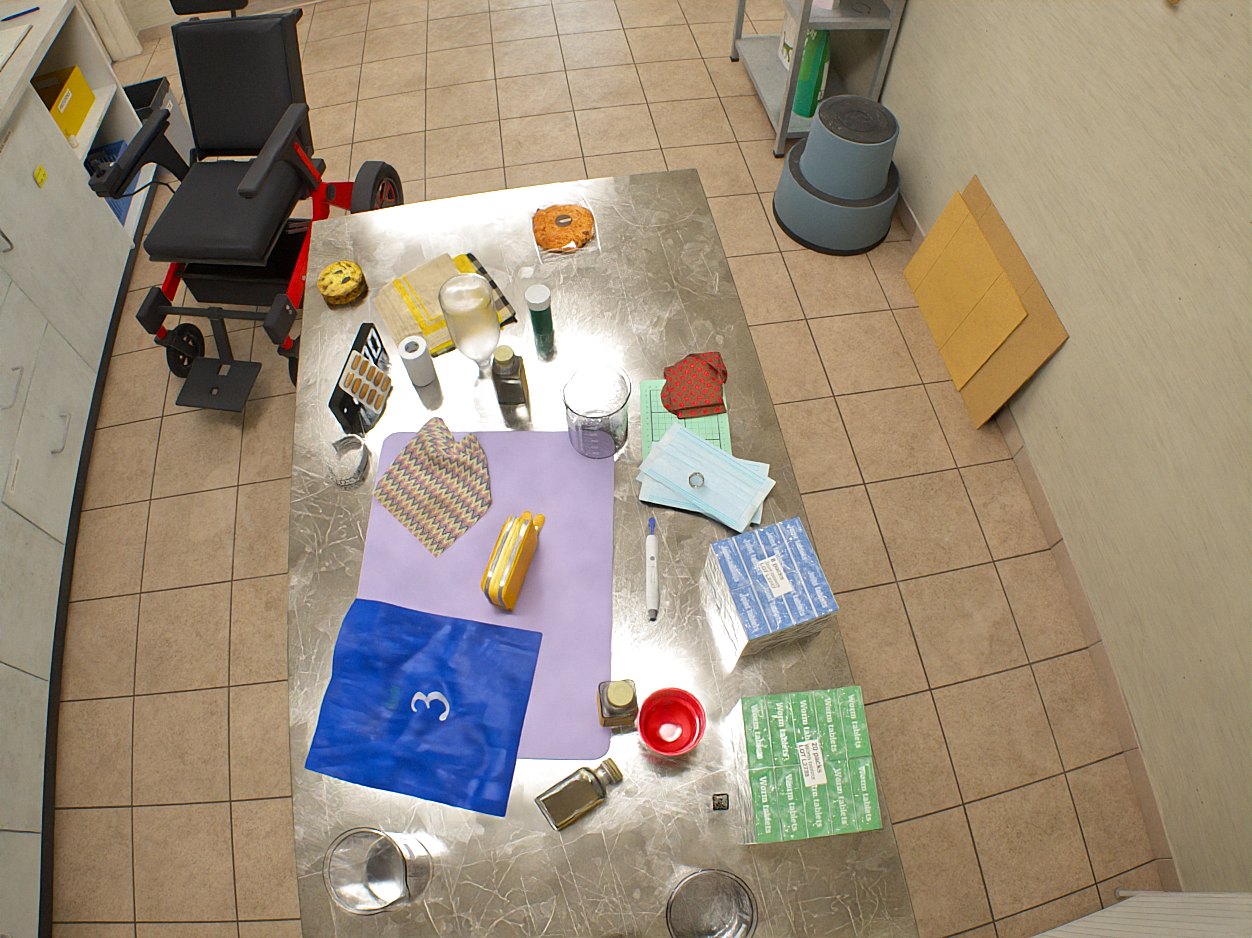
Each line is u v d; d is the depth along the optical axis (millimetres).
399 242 1312
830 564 1993
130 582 1923
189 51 1797
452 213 1347
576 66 3026
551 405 1152
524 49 3092
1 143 1634
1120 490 1694
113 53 3171
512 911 821
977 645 1887
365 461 1093
